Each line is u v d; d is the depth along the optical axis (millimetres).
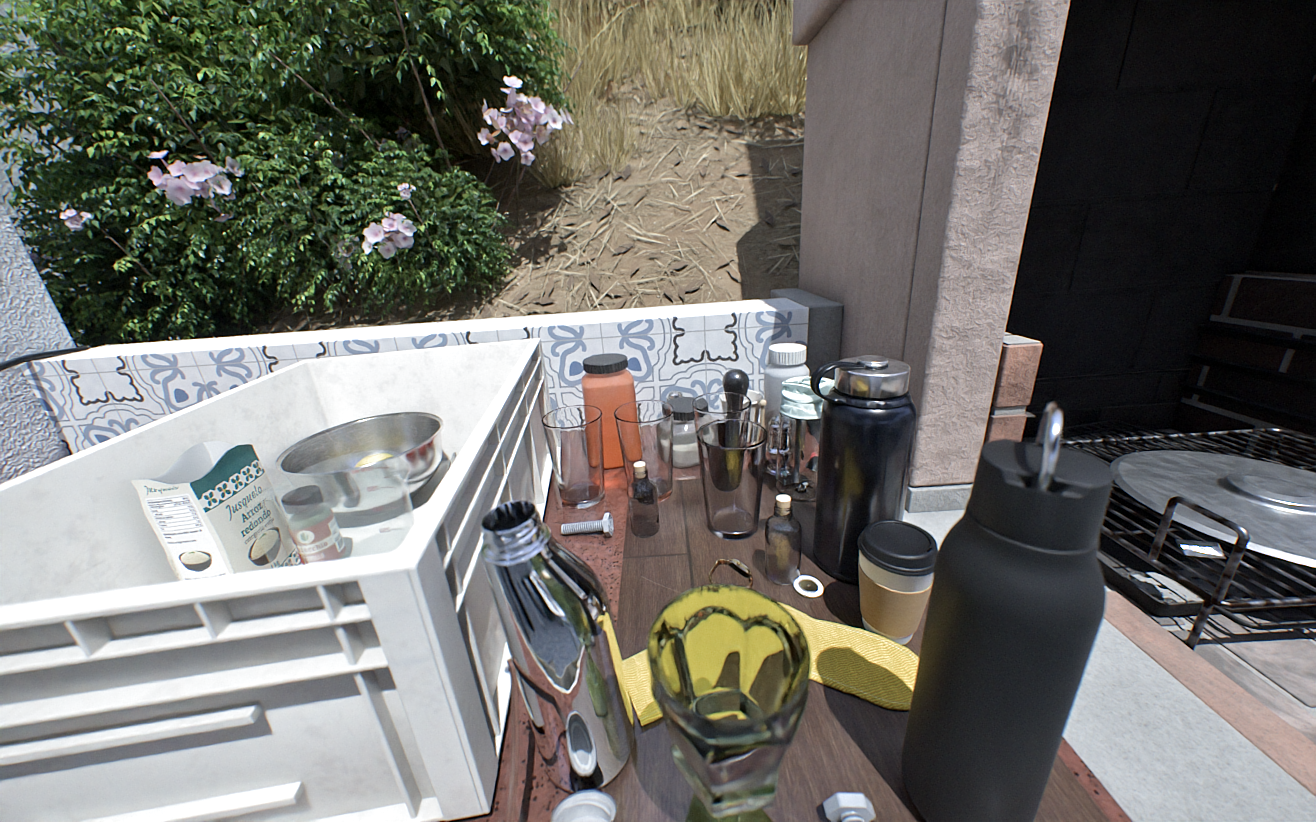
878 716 361
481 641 368
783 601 478
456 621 287
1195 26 846
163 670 255
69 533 403
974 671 237
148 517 449
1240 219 962
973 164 521
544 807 320
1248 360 964
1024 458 221
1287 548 567
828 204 901
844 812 288
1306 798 327
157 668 254
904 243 639
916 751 288
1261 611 613
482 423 428
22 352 881
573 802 305
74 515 408
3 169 1495
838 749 340
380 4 983
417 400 793
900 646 407
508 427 489
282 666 260
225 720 261
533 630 268
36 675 246
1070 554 206
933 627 260
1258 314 943
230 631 242
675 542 582
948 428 633
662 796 320
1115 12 839
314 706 277
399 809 311
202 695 249
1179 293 1015
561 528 610
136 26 1070
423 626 252
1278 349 916
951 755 261
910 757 297
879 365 437
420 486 678
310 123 1152
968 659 238
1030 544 211
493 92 1430
